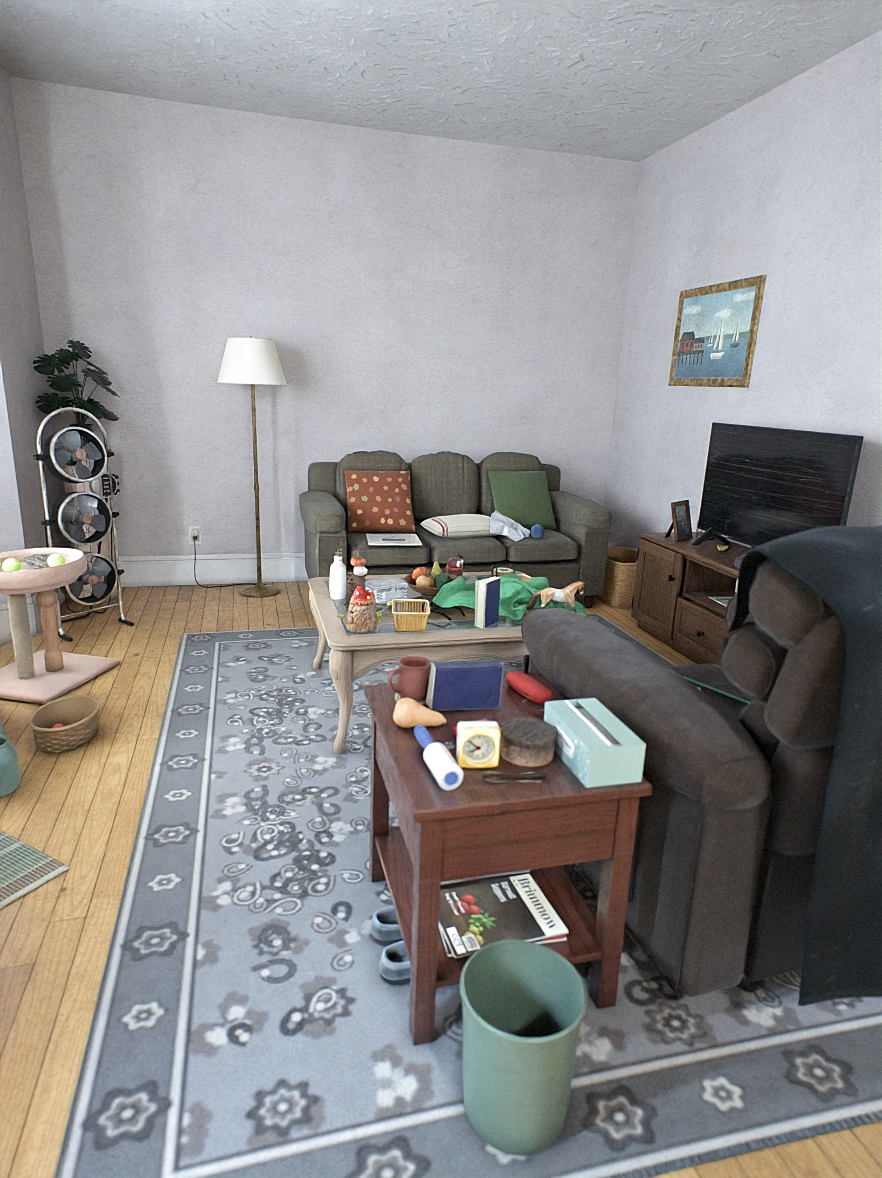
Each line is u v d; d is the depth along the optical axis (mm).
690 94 3729
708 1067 1523
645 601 4109
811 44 3191
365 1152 1333
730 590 3874
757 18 2981
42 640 3739
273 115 4229
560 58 3366
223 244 4336
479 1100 1338
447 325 4787
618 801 1510
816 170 3394
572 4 2902
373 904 1938
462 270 4718
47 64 3713
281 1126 1372
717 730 1546
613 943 1605
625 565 4552
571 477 5302
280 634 3922
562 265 4872
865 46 3136
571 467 5281
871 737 1298
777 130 3626
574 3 2895
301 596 4642
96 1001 1634
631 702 1661
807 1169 1351
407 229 4569
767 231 3703
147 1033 1551
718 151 4057
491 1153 1339
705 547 3820
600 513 4418
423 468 4665
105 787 2451
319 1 2953
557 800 1442
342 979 1698
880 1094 1490
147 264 4267
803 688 1342
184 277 4331
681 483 4470
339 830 2245
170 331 4388
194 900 1933
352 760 2656
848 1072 1531
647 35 3133
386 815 1976
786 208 3576
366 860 2111
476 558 4270
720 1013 1652
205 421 4571
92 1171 1294
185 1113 1392
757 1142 1384
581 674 1835
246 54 3460
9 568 3053
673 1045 1568
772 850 1566
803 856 1582
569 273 4898
